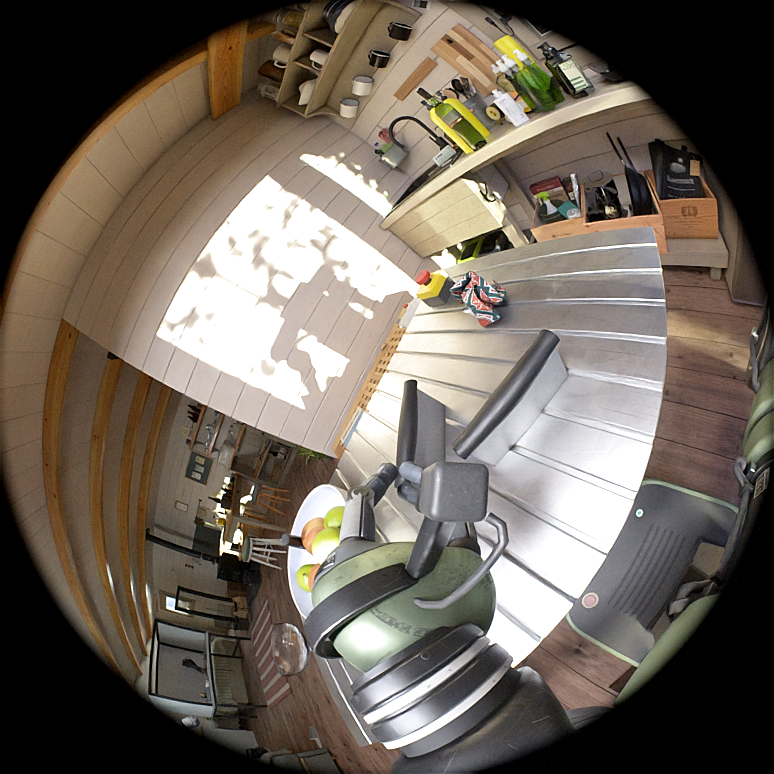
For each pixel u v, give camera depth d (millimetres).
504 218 888
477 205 823
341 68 485
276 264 1038
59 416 490
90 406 857
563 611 120
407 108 727
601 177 514
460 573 79
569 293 272
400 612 60
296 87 595
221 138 654
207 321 927
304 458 3011
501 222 922
